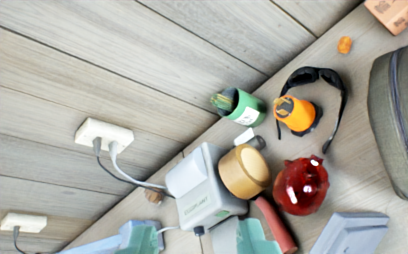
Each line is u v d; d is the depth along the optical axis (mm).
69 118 814
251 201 765
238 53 747
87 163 978
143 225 168
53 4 581
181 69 760
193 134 963
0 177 945
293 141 726
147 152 991
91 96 769
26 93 730
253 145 764
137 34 664
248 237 153
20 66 666
